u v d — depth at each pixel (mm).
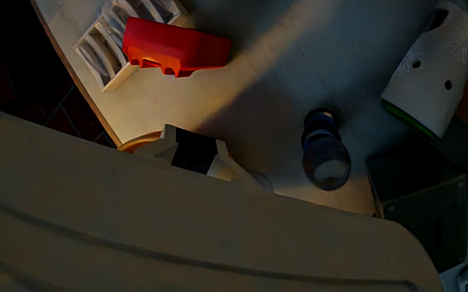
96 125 1417
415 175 266
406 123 342
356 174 383
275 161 405
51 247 58
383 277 92
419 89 274
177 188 90
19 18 1193
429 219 236
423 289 92
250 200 101
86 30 433
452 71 261
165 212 80
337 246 98
